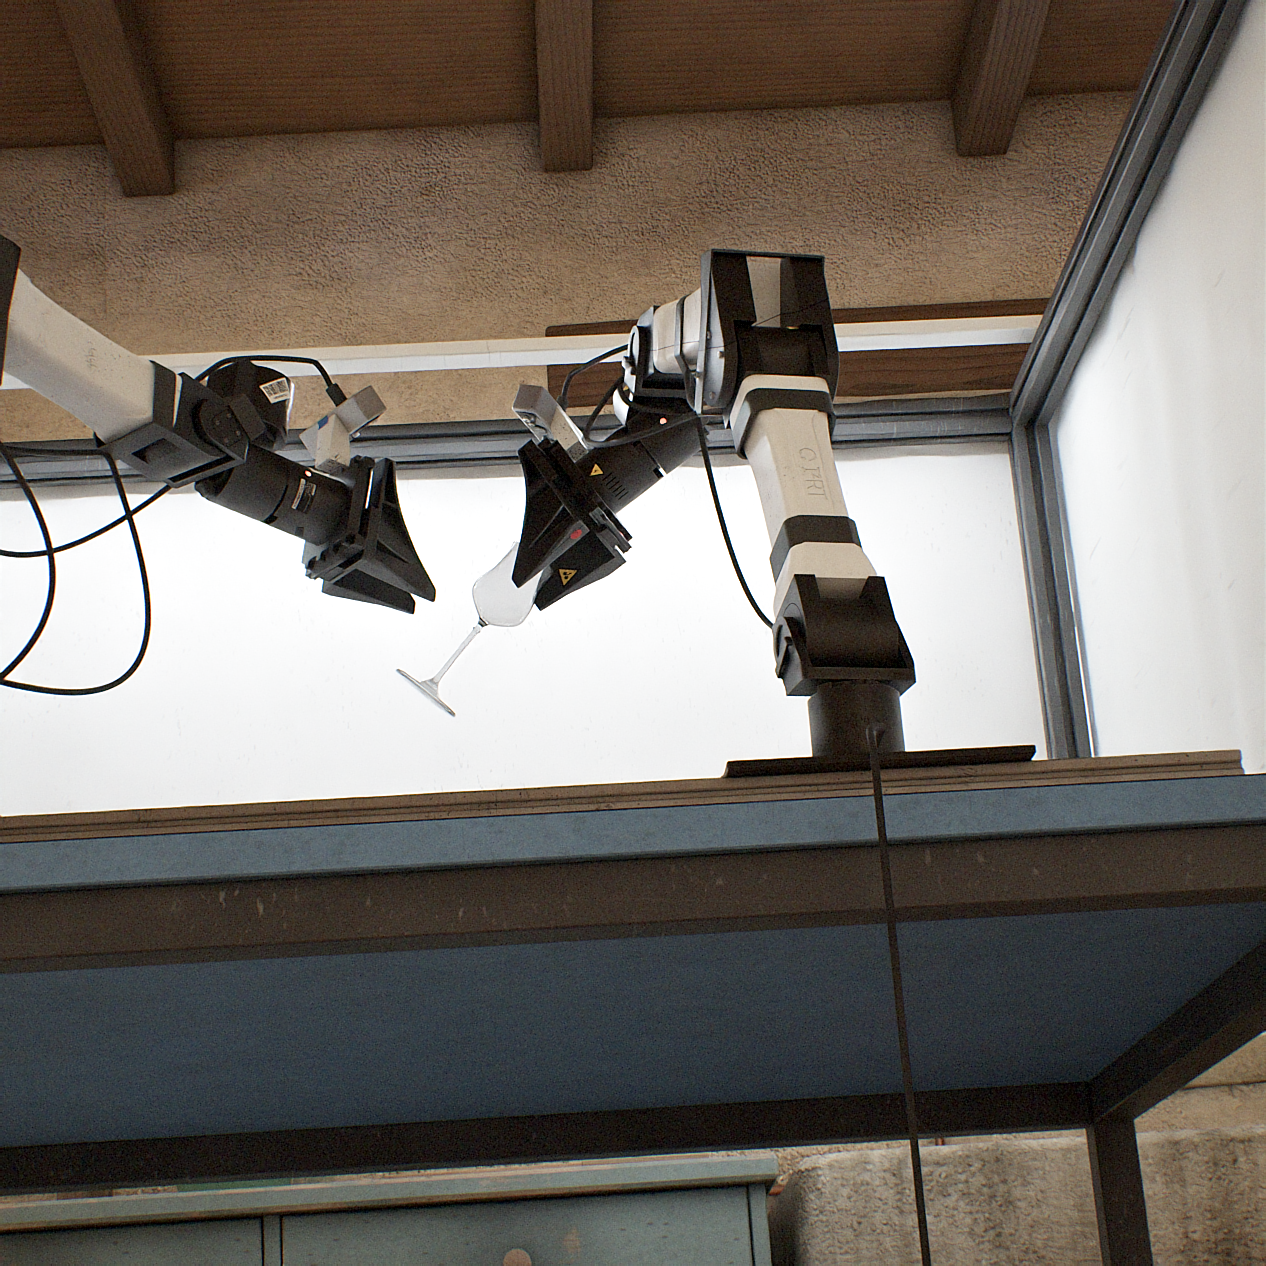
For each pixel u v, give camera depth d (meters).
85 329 1.930
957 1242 2.910
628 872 1.589
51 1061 2.113
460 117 4.032
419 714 2.760
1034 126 4.067
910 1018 2.186
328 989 1.911
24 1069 2.139
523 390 2.205
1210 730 2.276
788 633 1.730
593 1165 2.925
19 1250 2.912
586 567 2.189
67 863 1.569
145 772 2.732
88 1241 2.917
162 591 2.804
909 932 1.855
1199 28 2.093
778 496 1.814
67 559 2.813
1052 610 2.787
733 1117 2.566
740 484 2.868
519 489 2.859
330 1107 2.432
